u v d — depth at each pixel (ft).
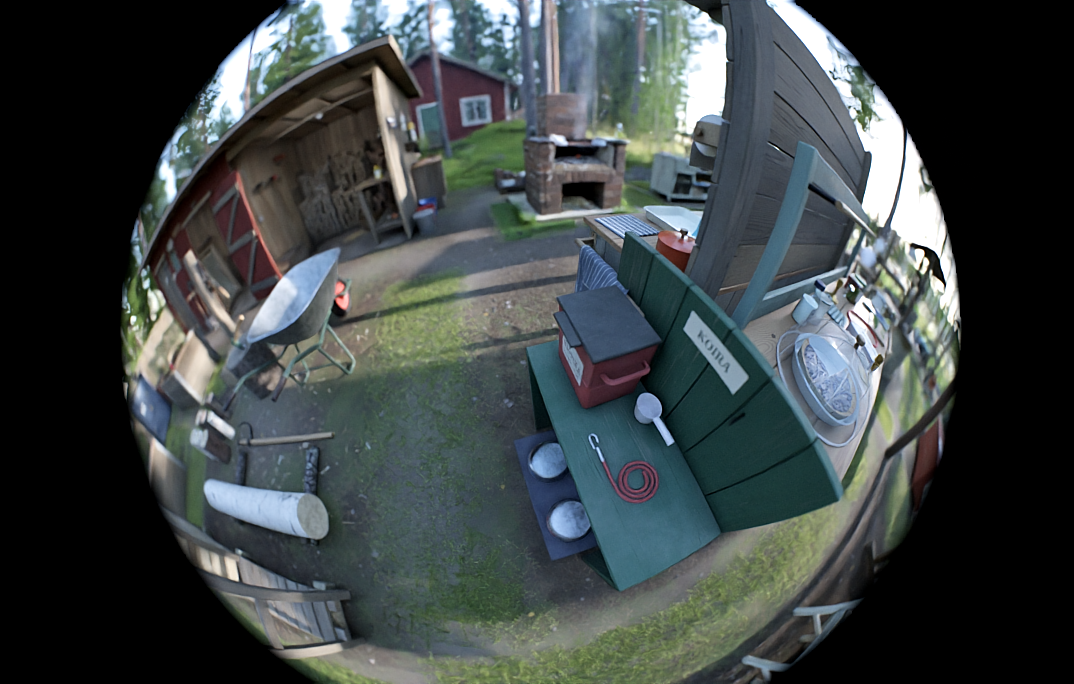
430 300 6.308
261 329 3.187
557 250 7.833
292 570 1.492
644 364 1.655
